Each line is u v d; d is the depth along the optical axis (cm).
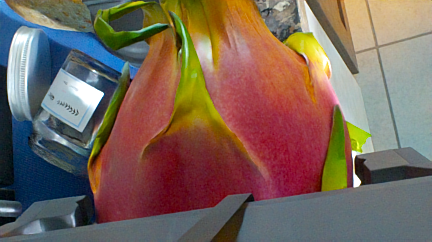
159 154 11.7
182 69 11.8
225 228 8.2
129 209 12.3
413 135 121.3
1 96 46.6
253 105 11.8
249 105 11.8
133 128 12.5
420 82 122.8
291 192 11.7
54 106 37.8
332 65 83.4
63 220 12.9
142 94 12.7
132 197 12.2
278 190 11.6
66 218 12.9
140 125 12.4
